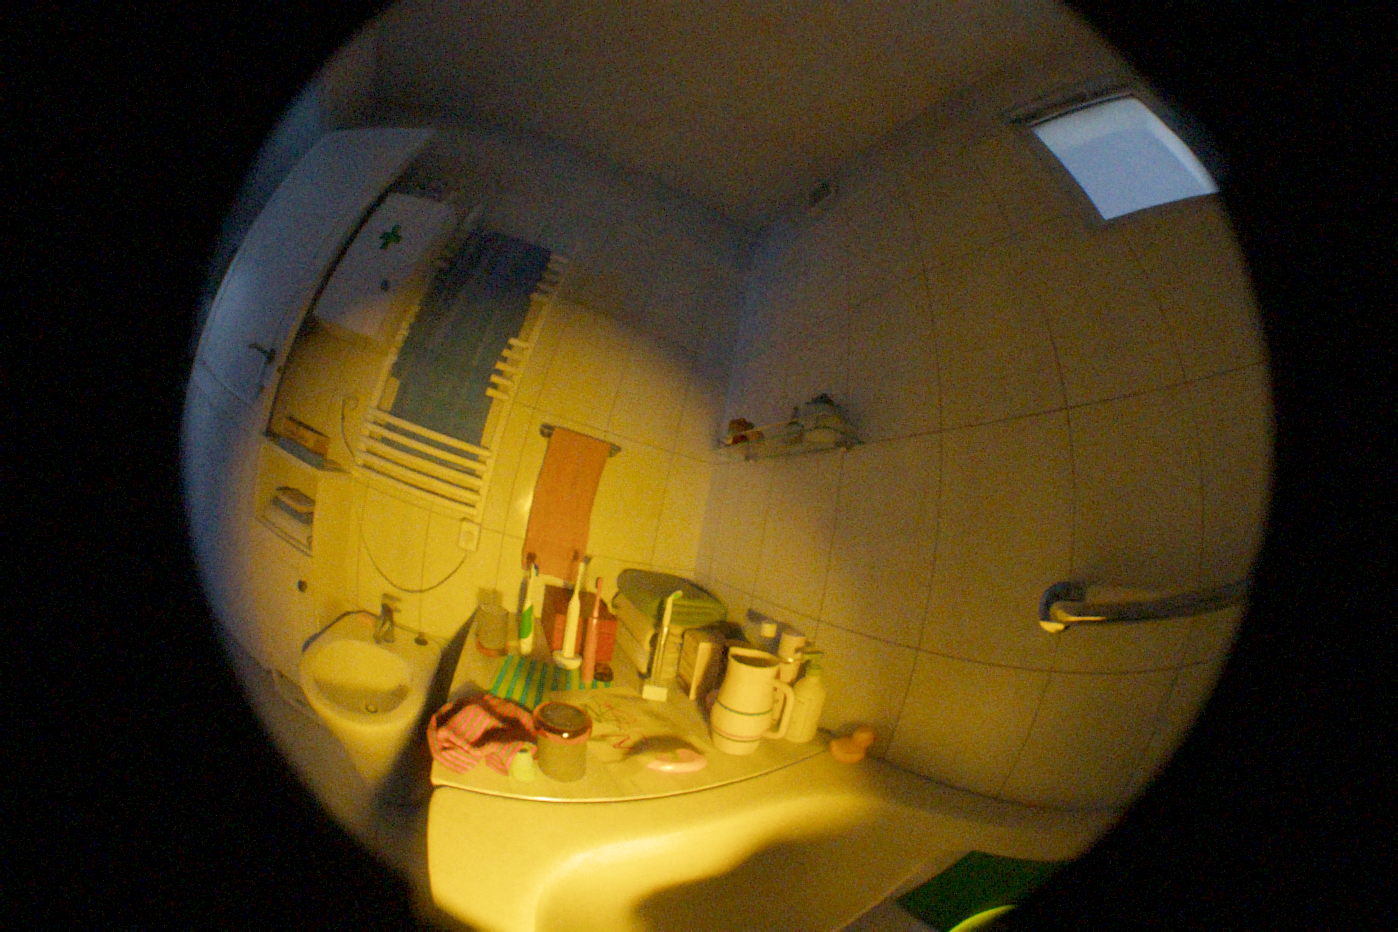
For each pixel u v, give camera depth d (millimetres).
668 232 1309
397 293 598
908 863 155
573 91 804
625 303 1169
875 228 846
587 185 1121
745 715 436
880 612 548
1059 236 357
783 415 1002
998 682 309
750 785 333
